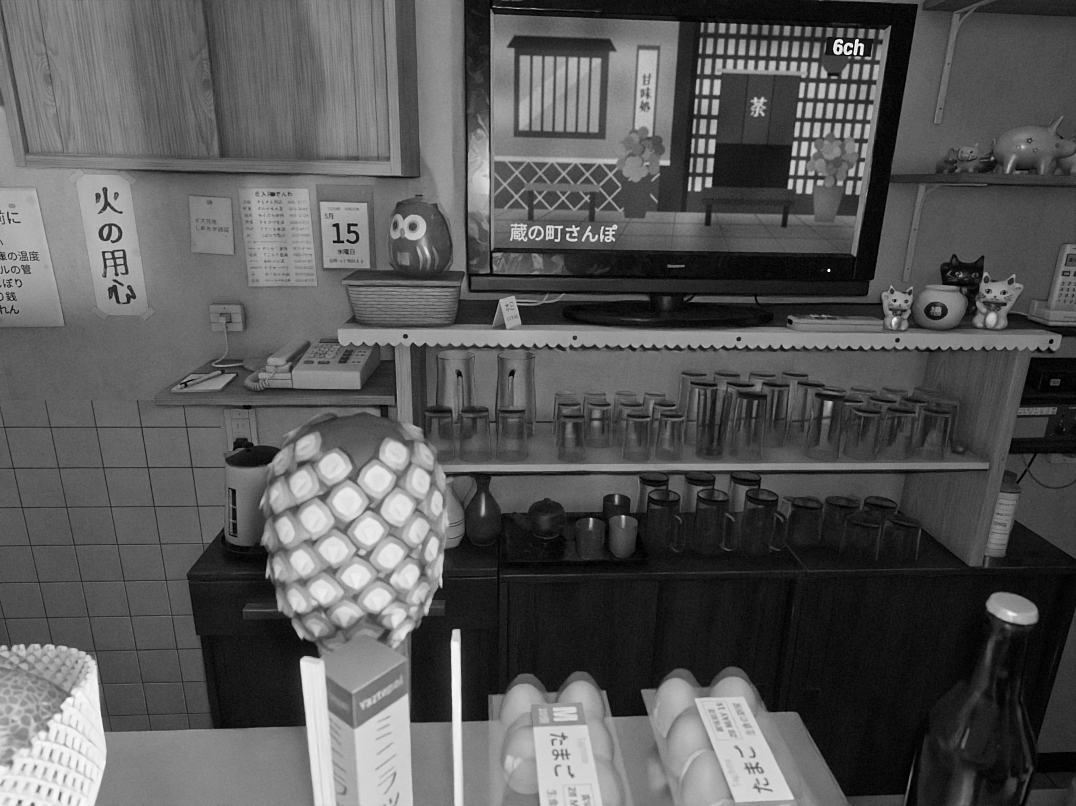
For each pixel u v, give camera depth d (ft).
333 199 5.076
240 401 4.504
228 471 5.025
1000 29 5.039
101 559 5.818
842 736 5.672
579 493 5.923
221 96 3.953
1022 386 4.834
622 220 4.405
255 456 5.066
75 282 5.143
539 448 5.094
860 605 5.302
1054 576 5.422
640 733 2.101
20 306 5.164
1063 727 7.054
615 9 4.014
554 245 4.424
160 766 1.944
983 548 5.210
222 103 3.964
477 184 4.251
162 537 5.794
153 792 1.862
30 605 5.901
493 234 4.374
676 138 4.279
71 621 5.971
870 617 5.341
